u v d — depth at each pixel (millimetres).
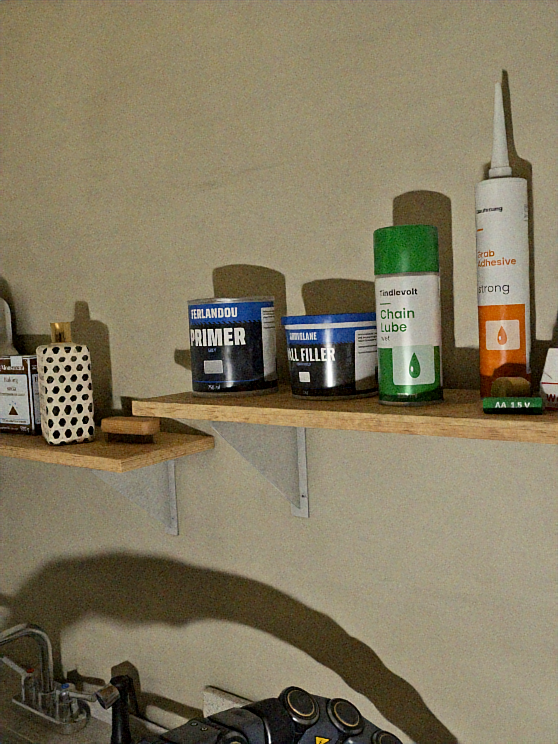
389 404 709
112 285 1164
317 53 899
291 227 945
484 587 827
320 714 758
